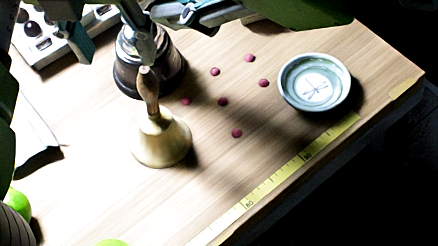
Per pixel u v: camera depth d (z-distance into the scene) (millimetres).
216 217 1014
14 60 1165
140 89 962
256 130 1078
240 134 1073
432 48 2237
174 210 1023
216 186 1038
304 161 1048
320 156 1052
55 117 1109
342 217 1502
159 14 619
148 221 1017
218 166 1053
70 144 1084
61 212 1031
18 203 987
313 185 1086
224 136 1077
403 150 2078
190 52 1154
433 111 2134
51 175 1061
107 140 1084
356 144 1098
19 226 537
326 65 1111
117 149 1076
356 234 1523
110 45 1169
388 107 1096
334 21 486
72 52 1167
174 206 1026
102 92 1126
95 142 1084
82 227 1018
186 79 1129
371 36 1150
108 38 1176
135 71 1078
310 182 1071
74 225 1020
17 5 605
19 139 1076
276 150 1060
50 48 1133
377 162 1322
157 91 972
